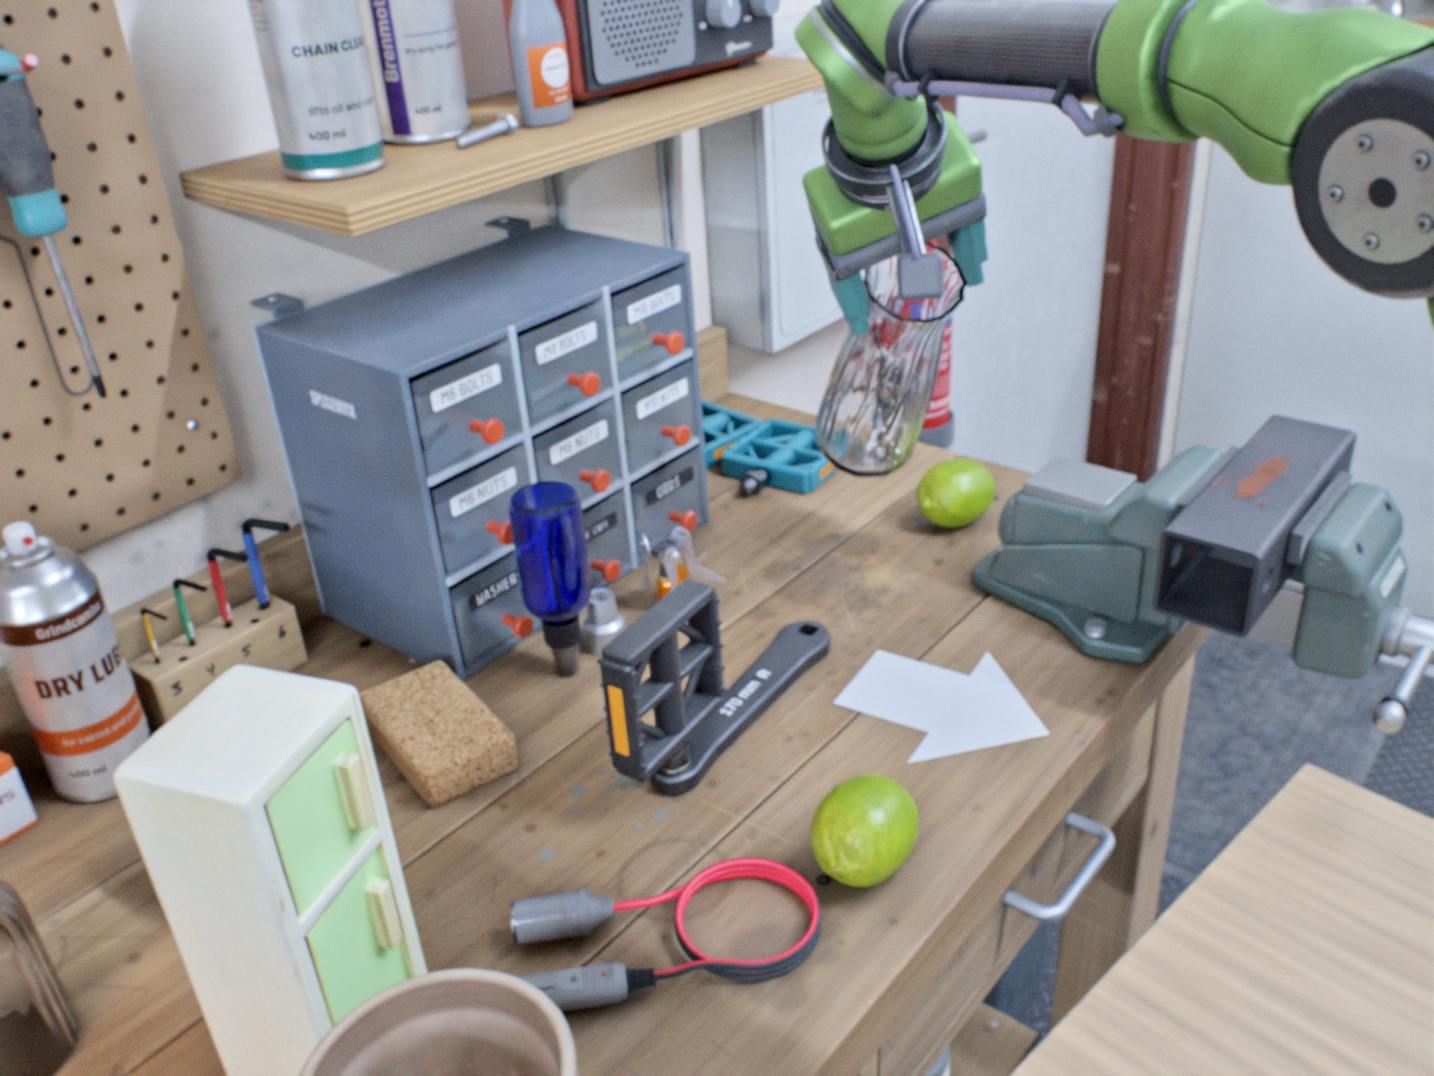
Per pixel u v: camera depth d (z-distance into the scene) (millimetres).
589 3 909
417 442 819
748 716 841
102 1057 644
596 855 751
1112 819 1034
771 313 1275
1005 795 777
